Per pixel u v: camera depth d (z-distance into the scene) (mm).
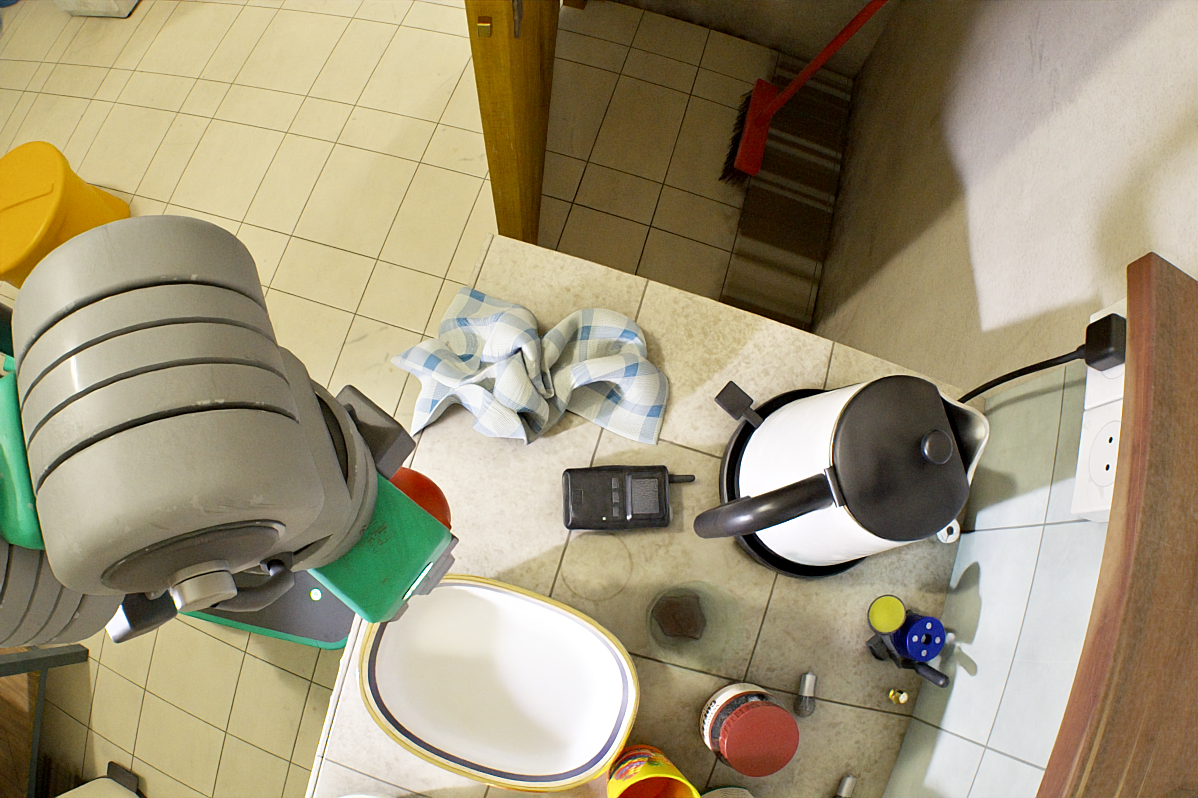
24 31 1837
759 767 561
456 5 1851
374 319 1658
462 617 668
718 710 609
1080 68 638
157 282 134
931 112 1159
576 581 693
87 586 131
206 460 125
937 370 920
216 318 141
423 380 771
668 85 1816
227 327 143
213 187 1714
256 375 145
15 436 134
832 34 1709
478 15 626
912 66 1319
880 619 619
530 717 651
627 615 688
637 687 615
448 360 712
